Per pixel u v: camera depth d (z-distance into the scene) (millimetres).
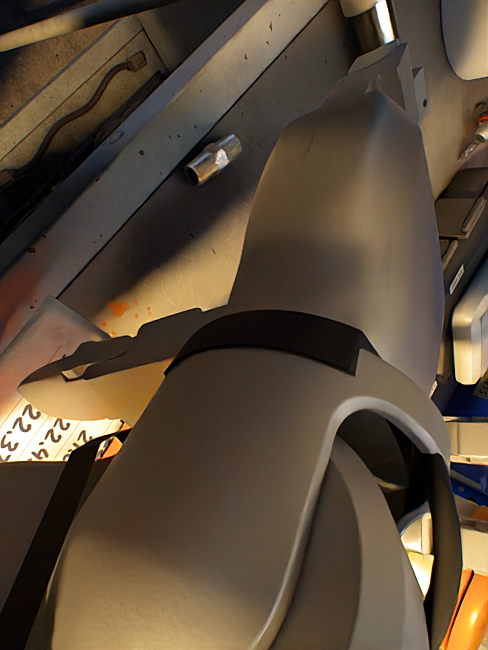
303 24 247
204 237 242
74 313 201
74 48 931
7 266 176
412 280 83
